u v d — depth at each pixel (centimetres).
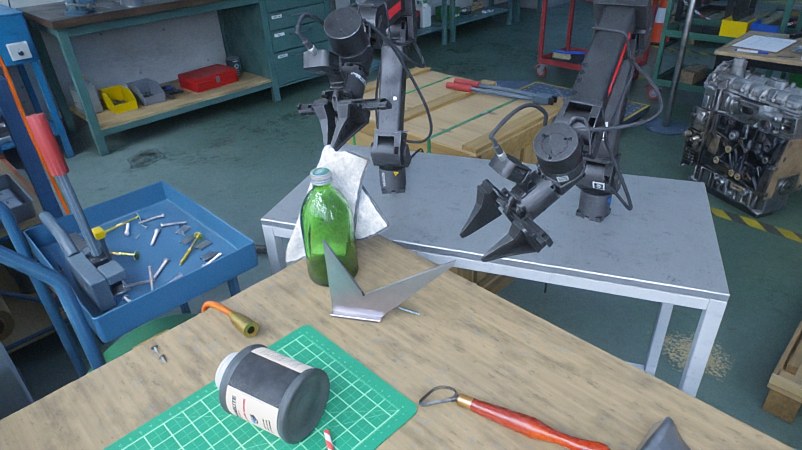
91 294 93.9
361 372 74.7
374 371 75.0
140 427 68.4
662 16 520.8
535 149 77.3
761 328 194.0
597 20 93.8
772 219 254.7
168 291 93.3
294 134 372.0
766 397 162.1
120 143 371.9
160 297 92.6
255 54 429.8
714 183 271.3
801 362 163.0
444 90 227.3
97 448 66.3
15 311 201.5
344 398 70.9
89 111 339.5
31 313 200.1
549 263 100.2
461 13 611.4
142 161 344.2
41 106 381.1
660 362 182.4
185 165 336.0
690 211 113.7
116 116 366.0
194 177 320.8
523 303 211.3
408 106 212.3
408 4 114.2
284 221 117.4
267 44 410.7
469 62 506.7
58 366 193.1
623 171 303.3
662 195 119.9
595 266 98.8
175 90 404.8
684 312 202.9
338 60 85.2
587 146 82.0
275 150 349.9
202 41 446.1
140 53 415.4
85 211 117.4
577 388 71.0
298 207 122.4
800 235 242.2
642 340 191.5
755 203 251.3
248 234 263.6
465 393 71.1
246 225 271.0
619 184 108.4
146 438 66.9
